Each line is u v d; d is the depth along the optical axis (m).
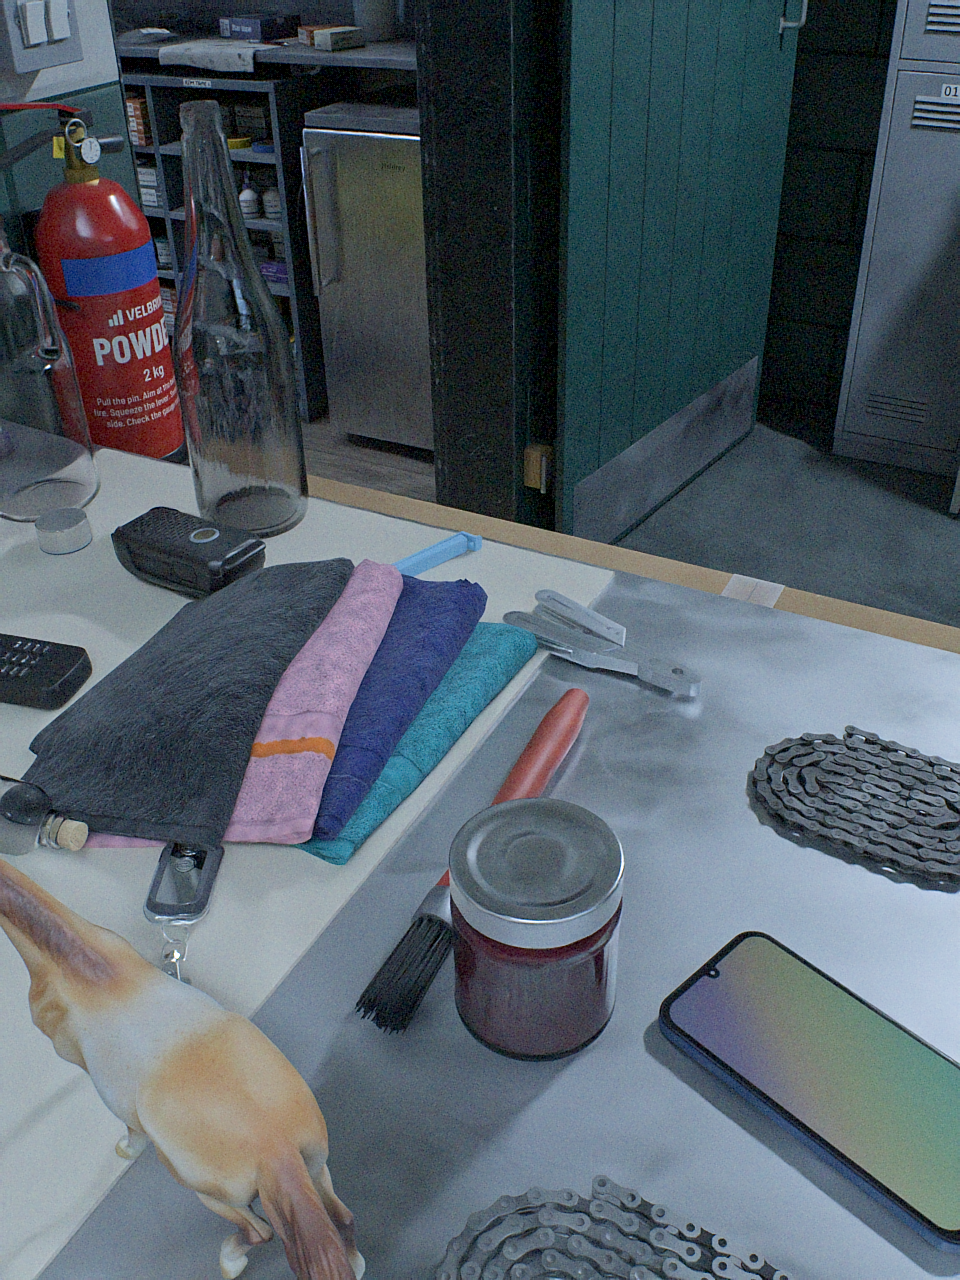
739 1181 0.467
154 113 2.891
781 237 3.035
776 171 2.658
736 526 2.664
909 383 2.771
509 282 2.095
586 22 1.865
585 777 0.674
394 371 2.854
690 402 2.675
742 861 0.616
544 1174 0.472
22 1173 0.471
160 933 0.578
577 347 2.176
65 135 1.034
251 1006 0.540
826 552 2.561
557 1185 0.468
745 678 0.749
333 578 0.719
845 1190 0.462
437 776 0.672
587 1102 0.499
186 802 0.621
